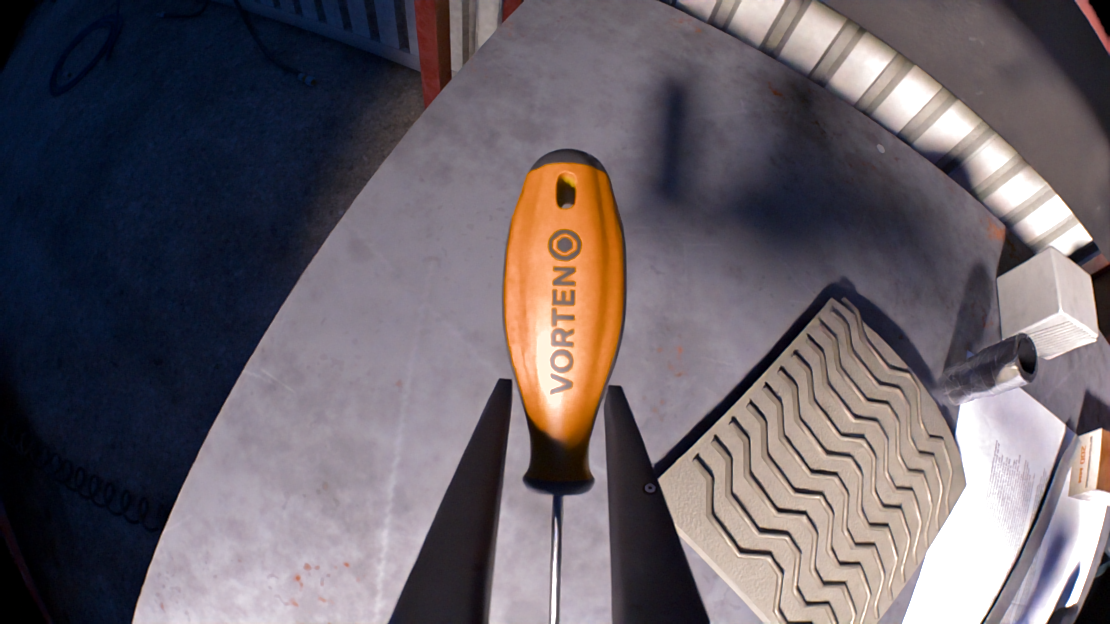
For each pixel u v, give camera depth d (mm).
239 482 243
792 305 321
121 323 989
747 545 240
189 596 213
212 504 235
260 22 1336
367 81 1293
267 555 232
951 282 350
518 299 139
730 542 239
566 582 251
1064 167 339
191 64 1258
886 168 377
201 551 225
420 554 100
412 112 1274
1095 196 327
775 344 310
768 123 370
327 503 248
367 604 233
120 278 1023
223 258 1084
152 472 897
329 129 1230
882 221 357
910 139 816
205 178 1142
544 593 248
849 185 363
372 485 255
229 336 1029
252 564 229
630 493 118
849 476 256
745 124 366
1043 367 342
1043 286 297
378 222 303
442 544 102
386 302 288
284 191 1159
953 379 305
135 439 912
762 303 318
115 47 1260
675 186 338
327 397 266
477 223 311
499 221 313
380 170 314
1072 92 271
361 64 1311
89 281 1004
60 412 880
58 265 996
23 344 901
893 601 262
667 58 378
